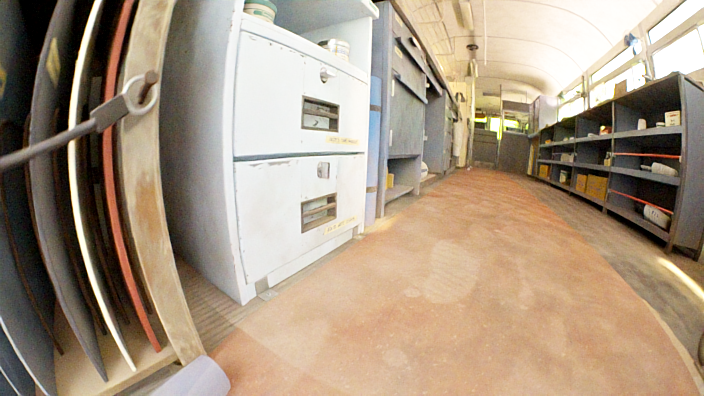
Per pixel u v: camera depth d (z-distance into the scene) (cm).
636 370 11.8
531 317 30.8
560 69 218.1
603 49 109.2
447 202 115.1
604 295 31.3
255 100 30.8
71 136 7.6
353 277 45.7
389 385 22.2
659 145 60.2
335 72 45.9
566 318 28.4
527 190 189.7
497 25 192.6
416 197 125.5
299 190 43.4
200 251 39.1
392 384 22.2
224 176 29.3
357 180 62.6
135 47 10.7
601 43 106.1
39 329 7.6
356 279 45.1
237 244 32.9
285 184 39.9
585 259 49.0
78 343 12.6
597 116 135.5
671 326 13.2
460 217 89.5
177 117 35.3
